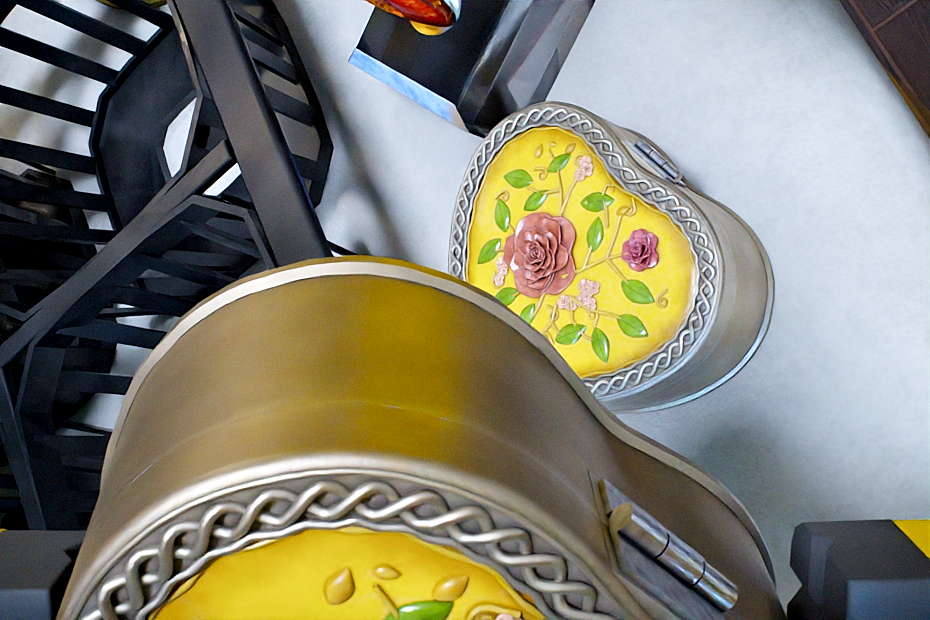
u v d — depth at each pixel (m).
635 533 0.097
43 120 0.450
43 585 0.106
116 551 0.088
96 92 0.434
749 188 0.286
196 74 0.309
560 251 0.275
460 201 0.294
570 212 0.276
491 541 0.087
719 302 0.254
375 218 0.352
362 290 0.107
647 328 0.263
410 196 0.345
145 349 0.405
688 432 0.289
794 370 0.276
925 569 0.108
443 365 0.099
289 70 0.363
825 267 0.274
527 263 0.279
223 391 0.096
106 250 0.323
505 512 0.087
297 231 0.282
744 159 0.287
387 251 0.348
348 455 0.085
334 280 0.109
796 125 0.281
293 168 0.287
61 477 0.340
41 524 0.328
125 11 0.428
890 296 0.265
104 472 0.120
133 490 0.091
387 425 0.089
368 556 0.089
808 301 0.275
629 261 0.266
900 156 0.267
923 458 0.257
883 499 0.261
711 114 0.293
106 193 0.415
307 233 0.280
